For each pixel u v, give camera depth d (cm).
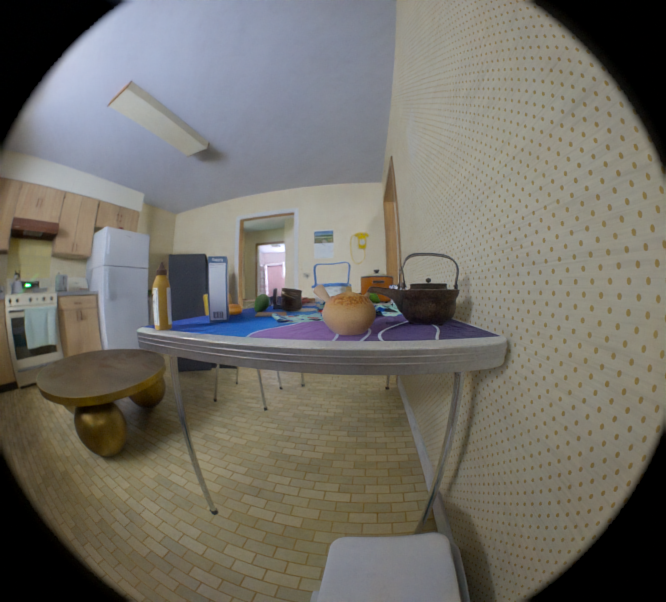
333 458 95.1
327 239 316.8
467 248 58.2
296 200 322.1
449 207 68.6
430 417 87.1
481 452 39.2
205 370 213.6
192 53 61.6
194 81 89.6
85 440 43.5
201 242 352.6
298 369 36.4
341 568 19.6
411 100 83.5
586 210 13.7
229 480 72.6
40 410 44.5
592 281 14.6
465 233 58.5
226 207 342.0
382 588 13.4
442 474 39.6
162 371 104.6
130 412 104.6
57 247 113.4
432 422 83.2
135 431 87.0
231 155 210.3
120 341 191.2
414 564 17.9
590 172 10.5
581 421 12.7
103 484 36.9
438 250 85.8
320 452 100.2
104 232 165.8
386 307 87.5
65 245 125.6
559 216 20.0
